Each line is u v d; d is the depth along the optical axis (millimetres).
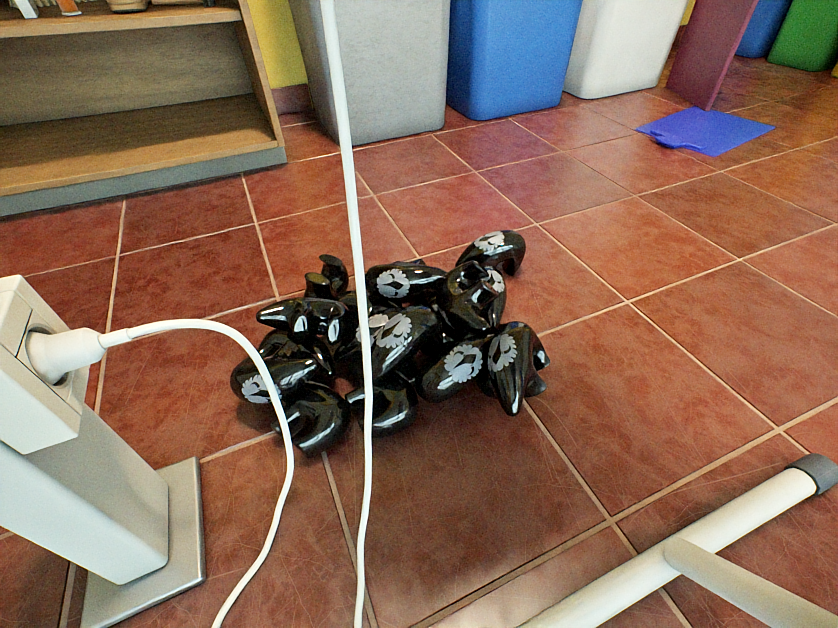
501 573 414
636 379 576
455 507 460
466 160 1069
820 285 704
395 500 467
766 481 455
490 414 542
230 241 835
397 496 470
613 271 742
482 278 605
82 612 393
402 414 498
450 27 1189
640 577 384
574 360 602
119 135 1034
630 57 1320
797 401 546
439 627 385
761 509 425
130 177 965
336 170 1045
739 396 555
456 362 497
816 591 401
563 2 1122
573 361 601
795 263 747
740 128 1164
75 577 422
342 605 398
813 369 582
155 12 829
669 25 1304
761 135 1135
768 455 495
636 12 1229
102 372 608
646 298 691
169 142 1000
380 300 629
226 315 684
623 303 686
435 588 406
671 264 753
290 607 398
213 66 1177
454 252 792
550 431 523
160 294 725
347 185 252
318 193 965
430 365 505
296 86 1300
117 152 963
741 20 1120
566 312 671
